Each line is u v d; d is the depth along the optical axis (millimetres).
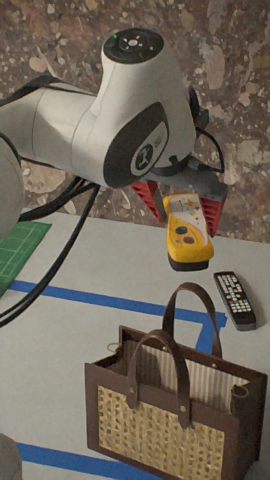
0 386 1686
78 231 1074
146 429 1461
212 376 1483
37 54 2019
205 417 1378
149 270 2014
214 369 1474
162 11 1891
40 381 1699
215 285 1967
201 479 1453
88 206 1073
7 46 2029
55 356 1761
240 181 2047
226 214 2100
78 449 1552
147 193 1281
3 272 1998
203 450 1419
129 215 2174
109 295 1933
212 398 1505
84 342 1798
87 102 1030
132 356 1398
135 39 1025
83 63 2000
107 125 1003
